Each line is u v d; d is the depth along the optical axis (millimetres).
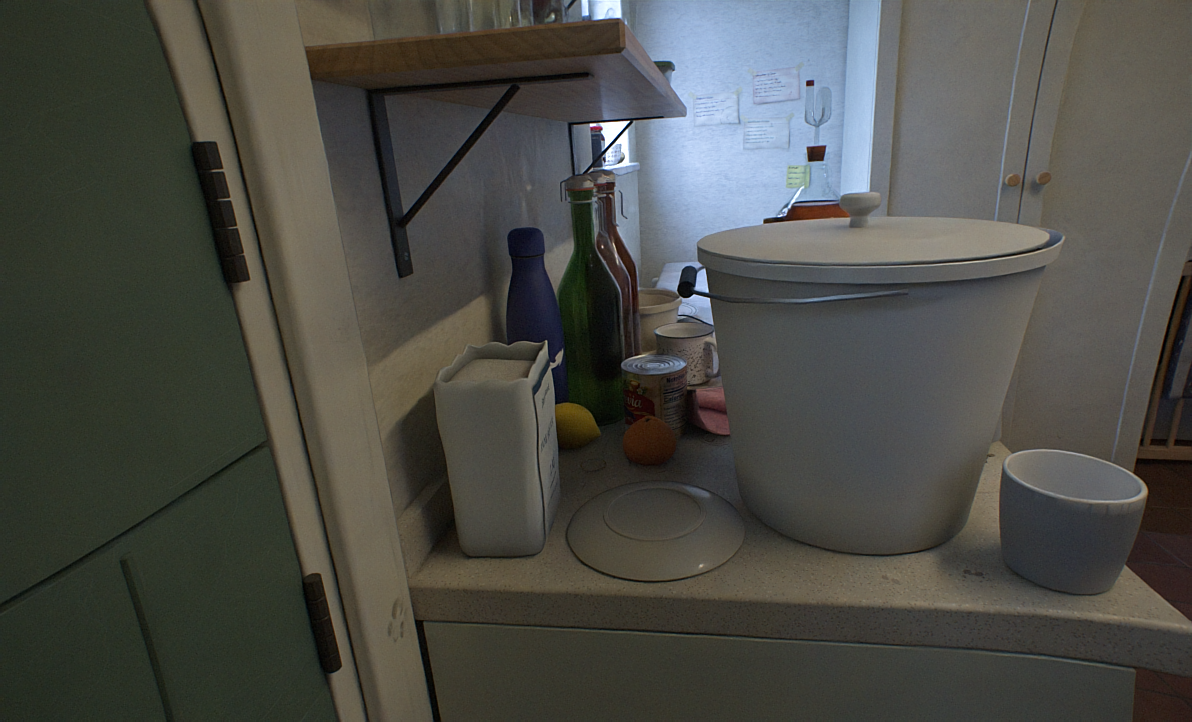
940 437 505
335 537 460
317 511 455
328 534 461
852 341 475
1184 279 2257
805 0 2118
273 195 389
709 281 576
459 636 567
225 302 375
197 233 356
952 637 498
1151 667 482
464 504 564
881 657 513
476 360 627
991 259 442
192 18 357
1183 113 1713
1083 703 499
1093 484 522
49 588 285
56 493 285
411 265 590
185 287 348
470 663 575
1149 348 1886
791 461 546
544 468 575
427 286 632
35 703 287
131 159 320
